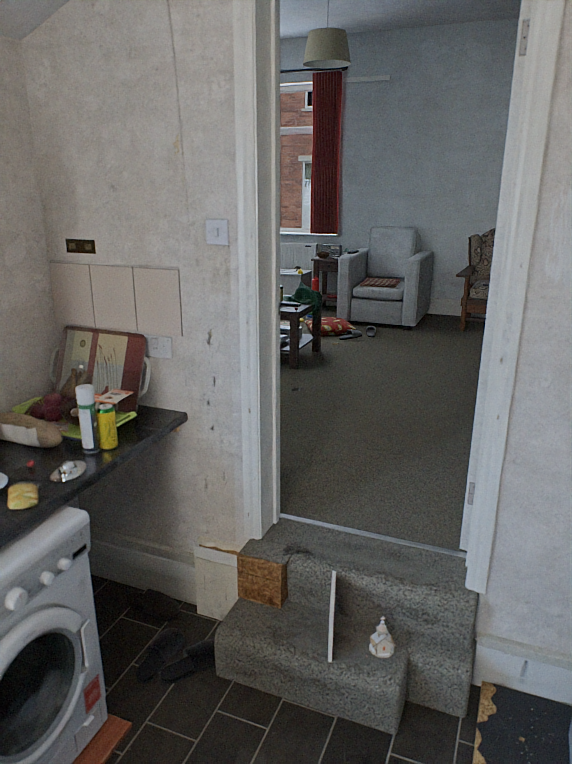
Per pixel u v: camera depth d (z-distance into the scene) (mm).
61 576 1697
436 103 5831
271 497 2436
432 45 5693
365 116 6116
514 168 1761
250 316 2092
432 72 5763
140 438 2095
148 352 2309
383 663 2032
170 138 2010
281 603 2294
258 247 2019
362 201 6386
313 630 2183
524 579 2008
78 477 1818
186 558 2533
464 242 6119
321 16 5337
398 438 3316
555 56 1524
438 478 2868
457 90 5728
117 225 2199
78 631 1770
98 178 2169
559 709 2042
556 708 2046
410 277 5519
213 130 1949
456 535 2405
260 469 2285
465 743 1969
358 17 5370
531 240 1674
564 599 1975
